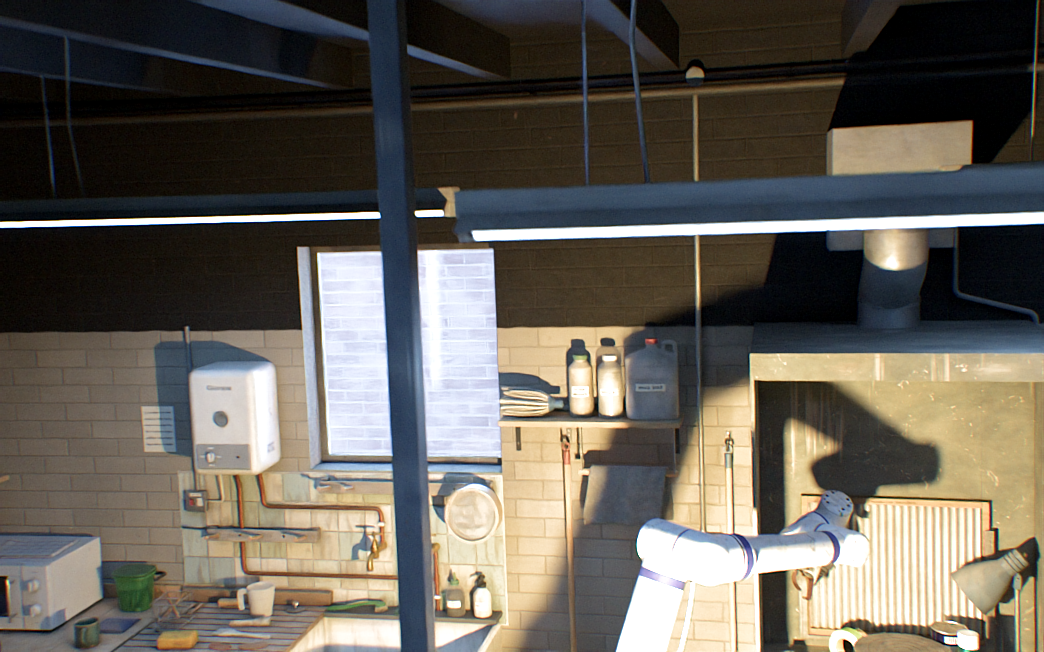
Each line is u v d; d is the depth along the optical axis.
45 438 5.023
